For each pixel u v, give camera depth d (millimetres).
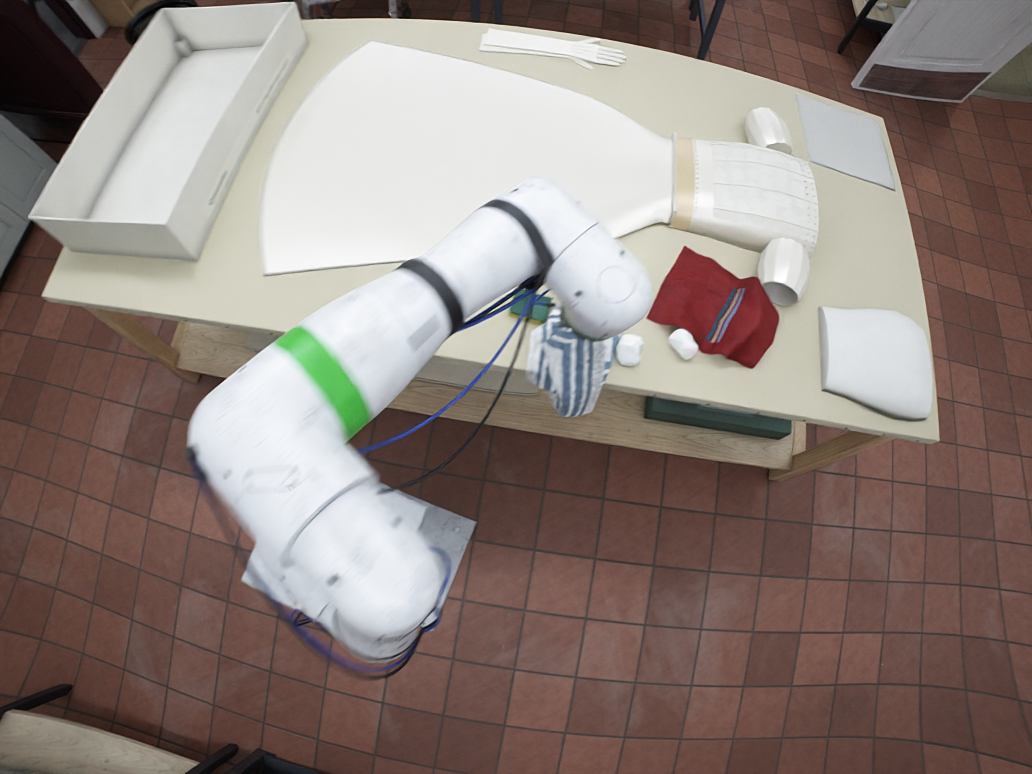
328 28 1474
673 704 1686
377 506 469
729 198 1190
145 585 1754
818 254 1245
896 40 2292
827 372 1118
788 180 1181
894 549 1847
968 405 2043
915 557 1834
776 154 1224
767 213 1169
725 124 1367
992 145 2574
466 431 1973
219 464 449
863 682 1685
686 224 1226
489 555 1844
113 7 2618
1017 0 2146
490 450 1955
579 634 1766
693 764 1610
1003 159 2541
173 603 1742
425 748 1629
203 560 1800
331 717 1649
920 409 1081
